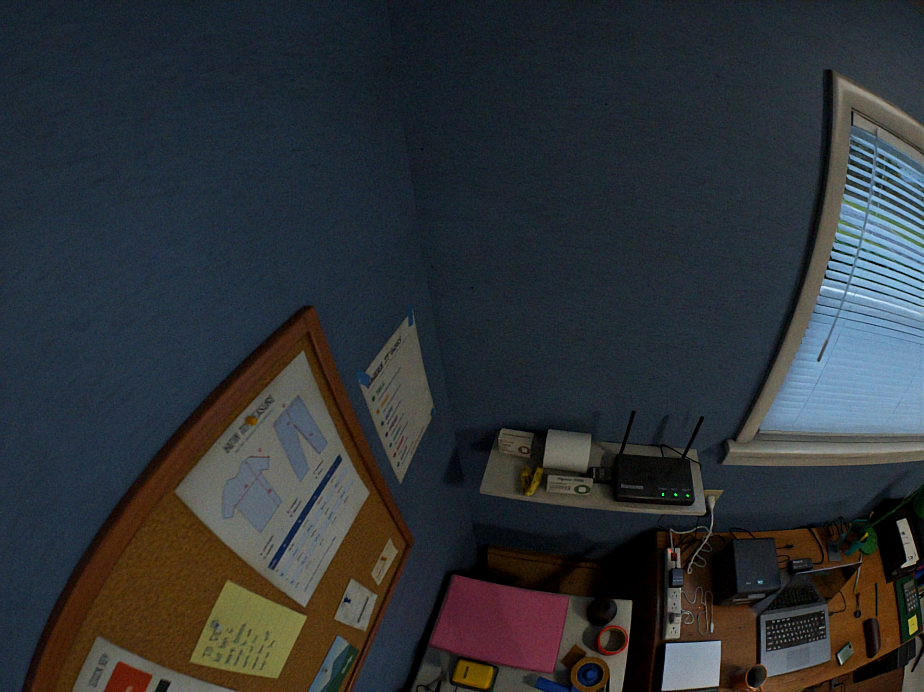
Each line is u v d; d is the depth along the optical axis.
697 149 0.448
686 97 0.402
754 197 0.455
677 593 0.827
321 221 0.409
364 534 0.550
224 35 0.191
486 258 0.689
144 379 0.210
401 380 0.678
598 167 0.525
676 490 0.711
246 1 0.190
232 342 0.302
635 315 0.670
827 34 0.194
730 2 0.258
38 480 0.108
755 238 0.496
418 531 0.821
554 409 0.881
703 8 0.288
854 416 0.604
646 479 0.752
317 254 0.413
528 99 0.486
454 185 0.614
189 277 0.245
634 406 0.806
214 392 0.278
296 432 0.388
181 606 0.207
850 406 0.607
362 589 0.539
